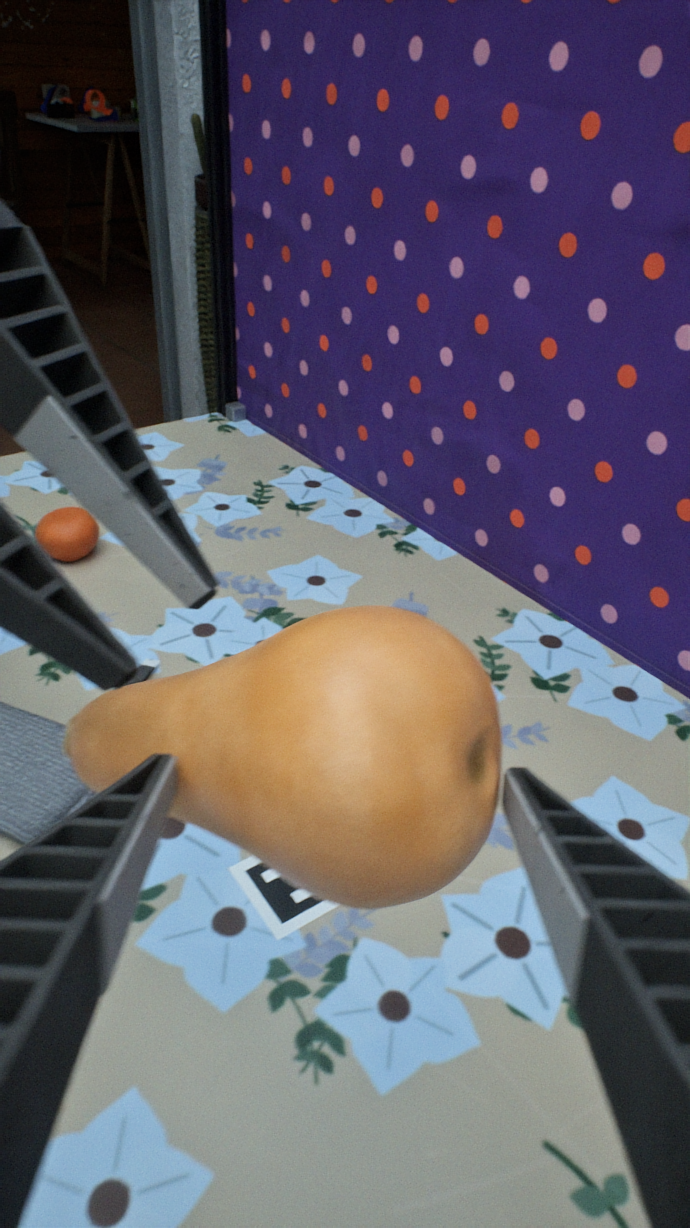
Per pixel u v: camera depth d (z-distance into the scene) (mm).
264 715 167
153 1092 355
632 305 534
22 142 4295
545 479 640
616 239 528
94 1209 319
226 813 176
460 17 571
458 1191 330
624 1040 112
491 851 472
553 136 541
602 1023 121
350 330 778
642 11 471
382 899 169
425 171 640
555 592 670
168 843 465
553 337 592
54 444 199
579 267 557
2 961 119
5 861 135
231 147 841
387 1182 331
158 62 1878
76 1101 351
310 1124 348
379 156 675
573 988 133
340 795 156
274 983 399
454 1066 371
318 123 723
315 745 159
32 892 128
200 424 974
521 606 685
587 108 516
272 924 426
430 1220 321
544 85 535
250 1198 324
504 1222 322
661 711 582
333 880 165
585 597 645
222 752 174
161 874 448
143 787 177
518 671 612
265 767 163
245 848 182
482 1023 388
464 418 691
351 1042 377
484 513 708
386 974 406
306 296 817
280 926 425
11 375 194
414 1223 320
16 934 118
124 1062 365
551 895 146
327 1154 339
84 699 562
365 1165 336
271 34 736
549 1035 385
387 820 157
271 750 163
